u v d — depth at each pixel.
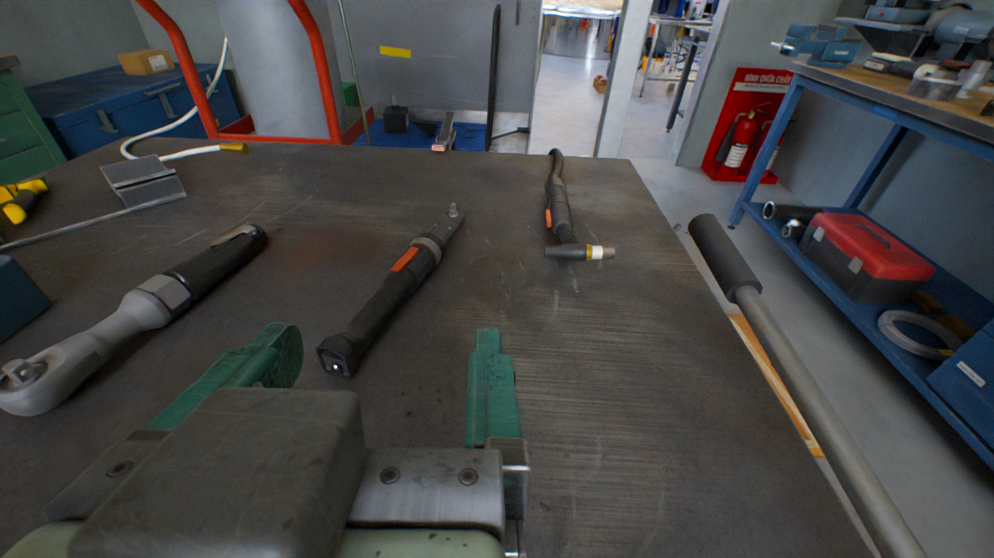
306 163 0.669
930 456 1.173
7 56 1.356
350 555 0.071
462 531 0.077
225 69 2.728
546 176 0.655
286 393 0.080
